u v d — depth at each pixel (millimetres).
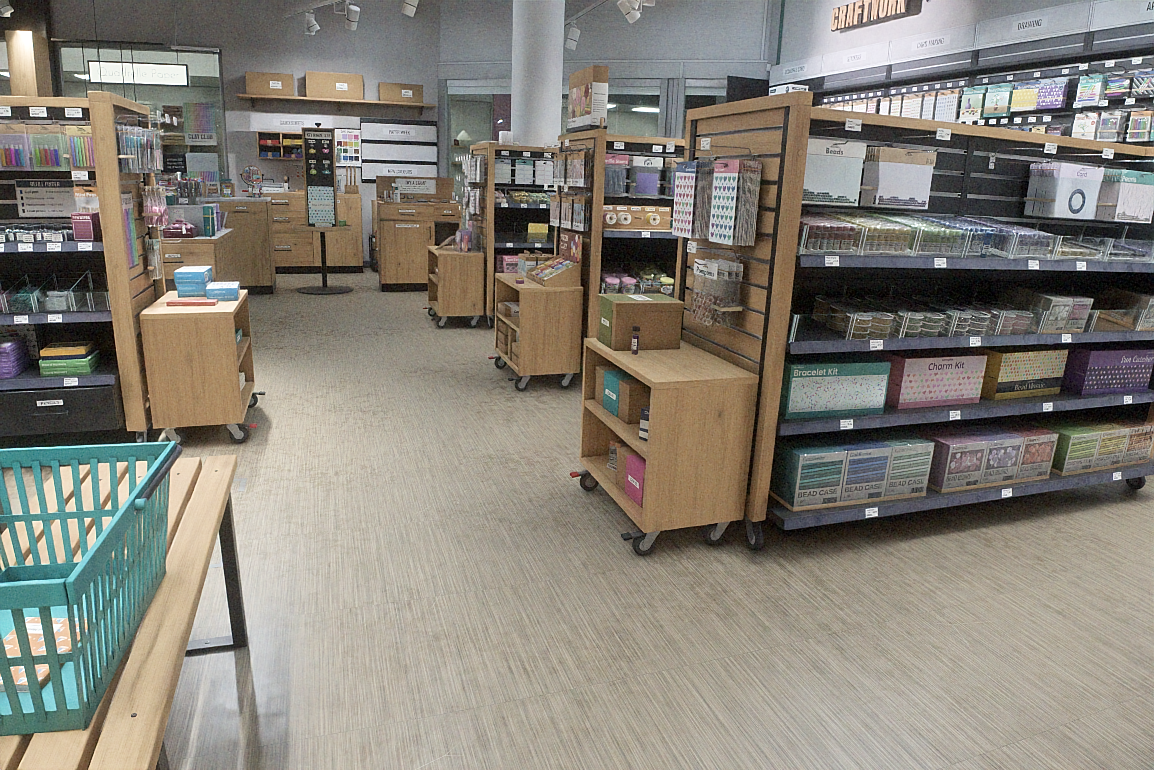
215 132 7832
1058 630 1846
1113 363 2584
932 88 5447
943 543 2320
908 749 1430
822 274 2395
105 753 778
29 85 6686
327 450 2916
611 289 3735
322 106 8168
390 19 8156
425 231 6898
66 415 2507
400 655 1676
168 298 3013
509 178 5388
